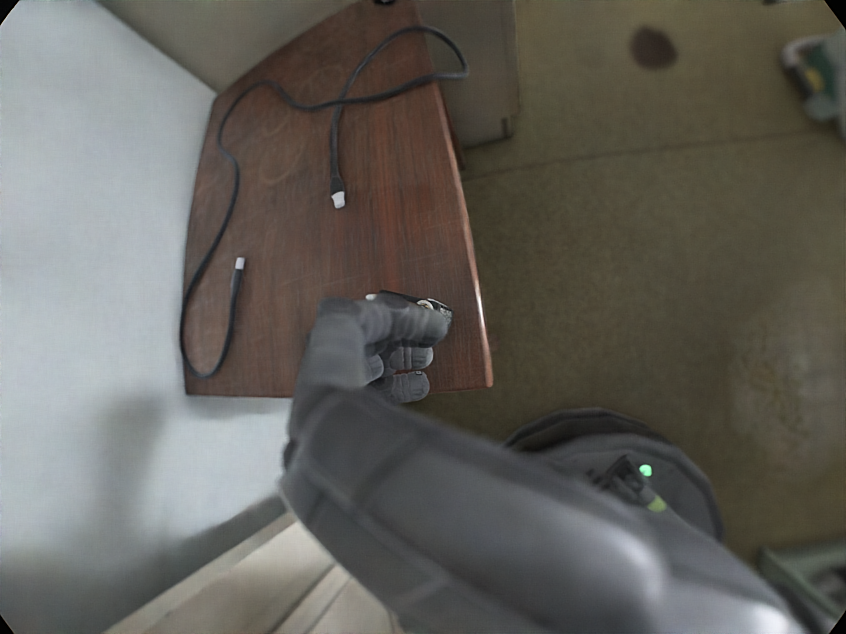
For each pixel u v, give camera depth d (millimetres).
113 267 262
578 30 646
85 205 227
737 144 485
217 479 360
